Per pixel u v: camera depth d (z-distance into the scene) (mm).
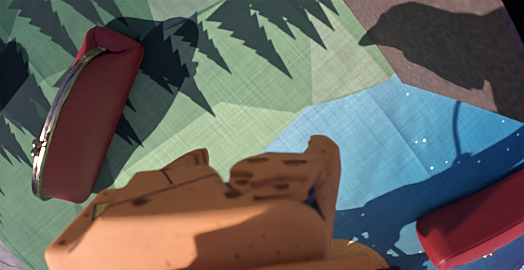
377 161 241
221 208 57
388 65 229
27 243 331
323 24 236
